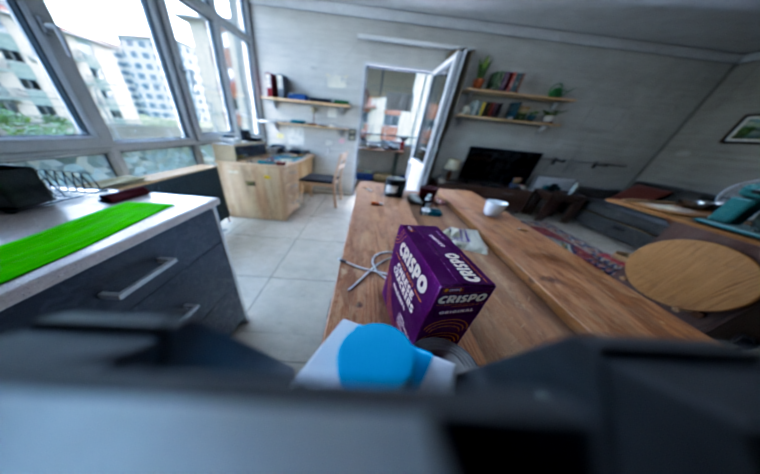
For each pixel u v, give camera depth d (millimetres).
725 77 2579
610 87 2645
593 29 2219
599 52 2456
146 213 576
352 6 2204
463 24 2302
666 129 2915
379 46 2427
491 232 806
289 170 2182
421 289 257
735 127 2443
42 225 483
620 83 2622
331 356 101
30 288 334
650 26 2074
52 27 899
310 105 2757
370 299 432
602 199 3223
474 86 2527
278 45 2423
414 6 2124
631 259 1520
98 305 447
